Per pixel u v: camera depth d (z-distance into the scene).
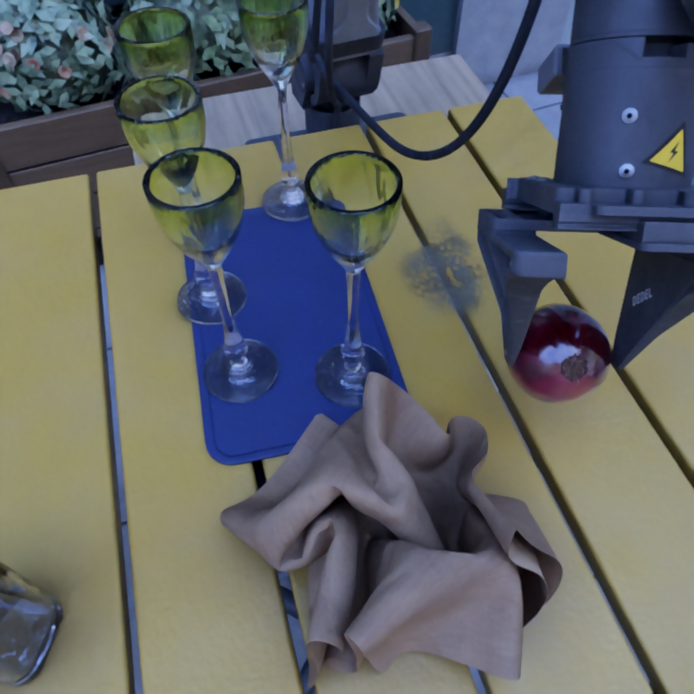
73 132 1.198
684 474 0.398
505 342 0.347
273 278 0.483
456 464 0.376
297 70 0.627
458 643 0.312
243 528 0.328
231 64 1.307
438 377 0.431
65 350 0.446
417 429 0.351
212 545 0.363
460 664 0.325
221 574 0.353
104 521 0.371
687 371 0.432
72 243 0.510
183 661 0.326
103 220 0.526
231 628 0.336
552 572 0.317
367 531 0.363
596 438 0.402
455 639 0.314
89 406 0.419
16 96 1.156
